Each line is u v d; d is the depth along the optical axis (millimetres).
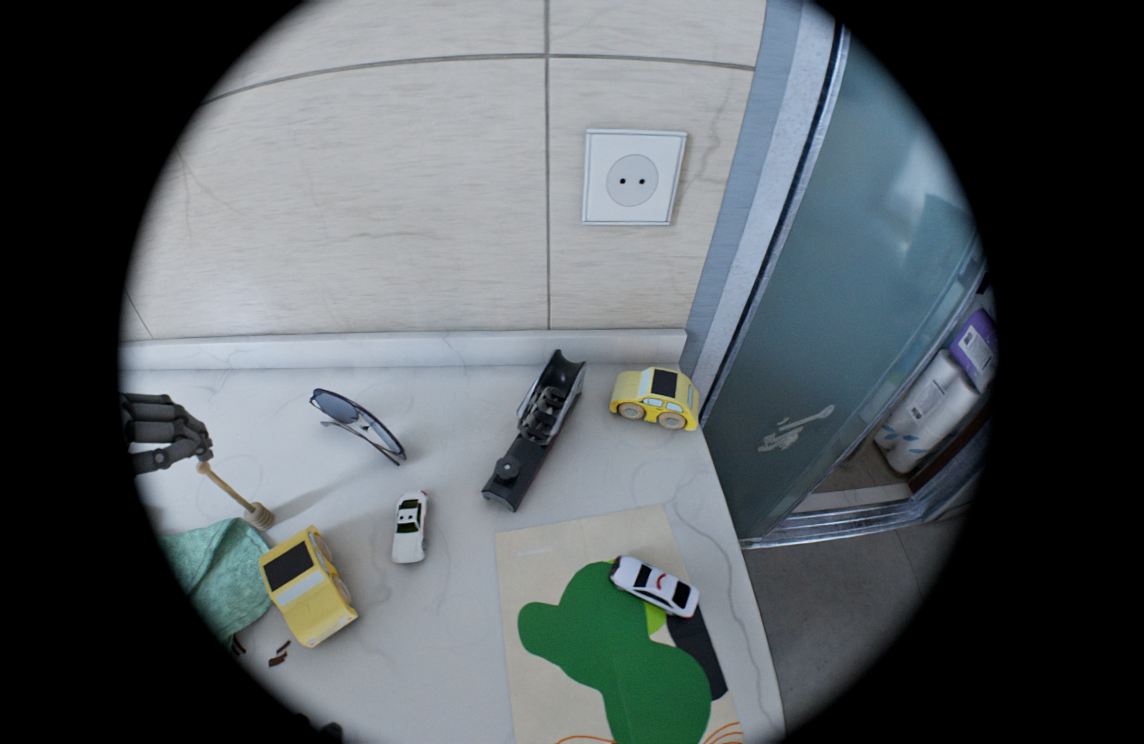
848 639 937
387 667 274
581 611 310
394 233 399
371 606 307
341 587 298
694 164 358
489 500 382
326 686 259
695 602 298
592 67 299
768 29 273
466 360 509
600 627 301
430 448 425
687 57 293
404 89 304
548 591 321
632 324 497
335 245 405
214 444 417
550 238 410
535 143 342
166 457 215
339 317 474
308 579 279
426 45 282
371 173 353
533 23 275
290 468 400
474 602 314
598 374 508
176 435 229
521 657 284
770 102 316
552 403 442
